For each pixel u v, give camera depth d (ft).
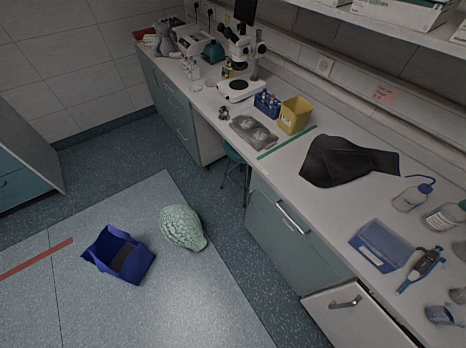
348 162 2.916
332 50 3.287
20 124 5.693
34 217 5.719
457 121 2.328
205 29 6.000
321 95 3.765
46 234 5.412
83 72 6.173
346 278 2.543
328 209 2.519
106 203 5.939
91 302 4.454
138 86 7.383
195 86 4.294
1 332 4.171
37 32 5.093
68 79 6.076
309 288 3.492
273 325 4.141
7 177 4.931
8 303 4.478
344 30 3.013
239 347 3.948
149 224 5.517
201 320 4.218
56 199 6.059
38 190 5.591
